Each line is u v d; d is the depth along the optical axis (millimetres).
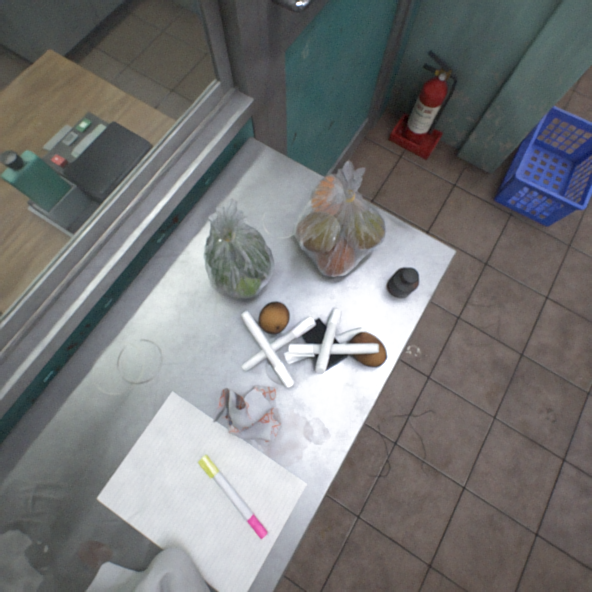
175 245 605
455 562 1239
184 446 516
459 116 1575
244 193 637
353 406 540
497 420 1377
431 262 611
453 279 1535
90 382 538
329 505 1275
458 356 1442
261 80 631
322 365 464
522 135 1438
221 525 490
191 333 564
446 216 1620
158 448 515
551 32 1107
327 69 916
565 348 1465
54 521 485
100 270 526
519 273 1553
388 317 581
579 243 1603
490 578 1229
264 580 474
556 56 1152
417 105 1512
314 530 1252
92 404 529
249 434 502
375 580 1216
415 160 1700
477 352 1449
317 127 1086
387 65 1373
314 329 558
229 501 498
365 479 1303
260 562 479
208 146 592
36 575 468
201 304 577
